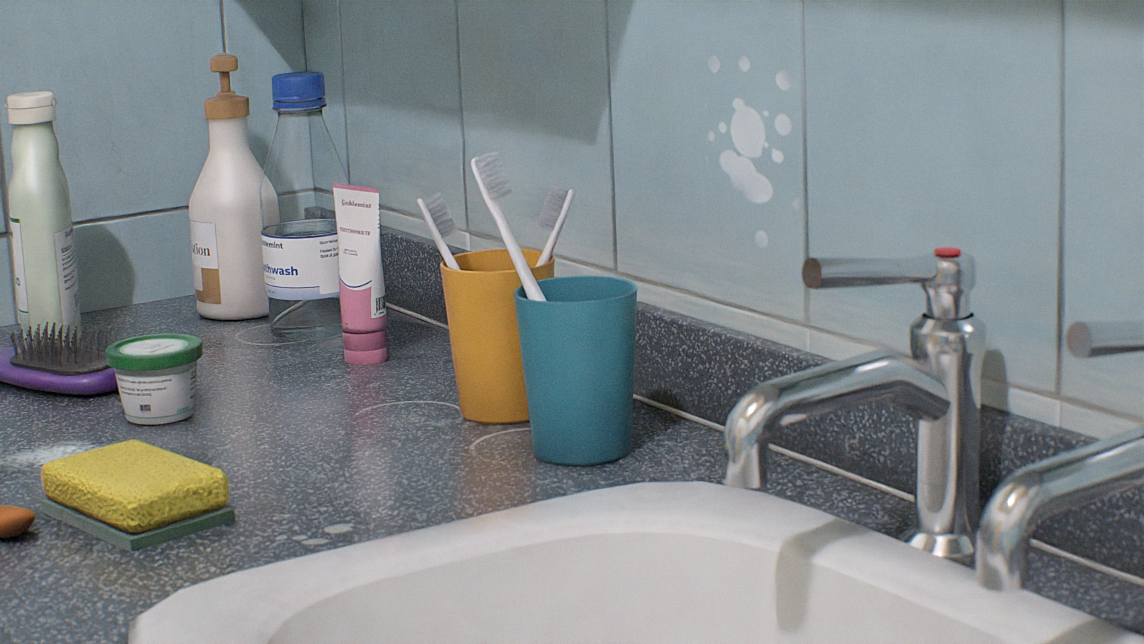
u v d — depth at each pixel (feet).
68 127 5.174
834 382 2.977
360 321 4.555
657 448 3.840
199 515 3.479
